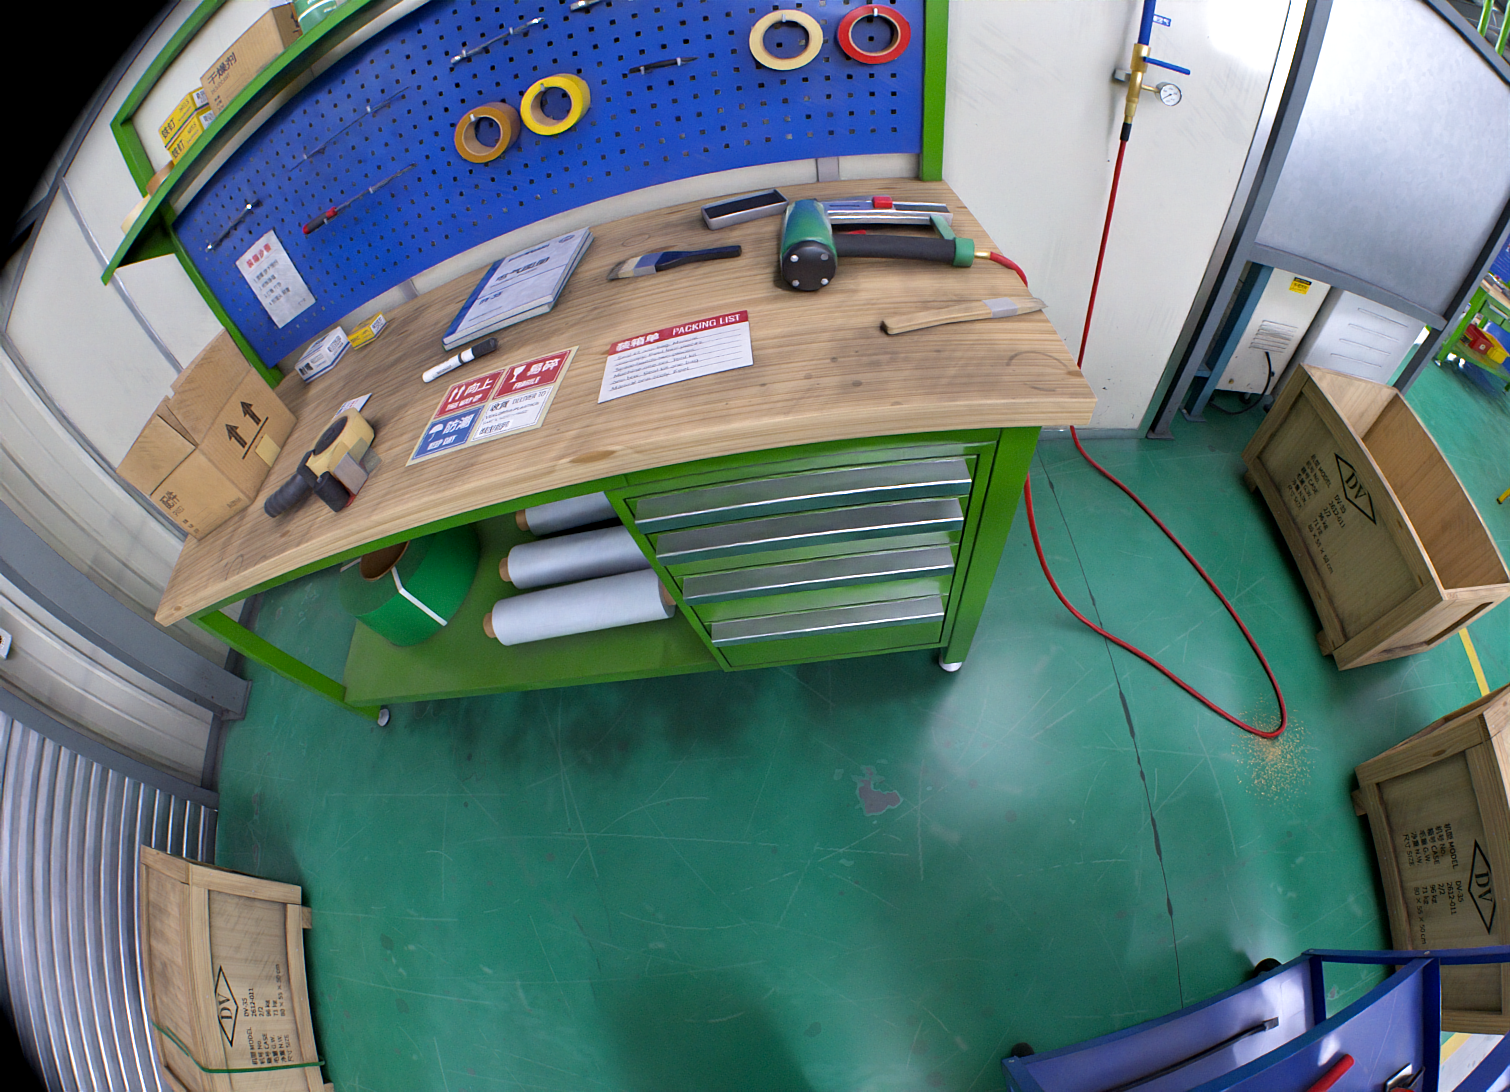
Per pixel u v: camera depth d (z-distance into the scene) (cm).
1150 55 51.8
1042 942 96.8
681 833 108.7
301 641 133.1
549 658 106.2
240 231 35.8
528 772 114.3
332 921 91.1
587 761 115.8
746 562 74.7
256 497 52.8
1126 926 96.8
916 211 64.6
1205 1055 69.1
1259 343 136.8
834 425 49.5
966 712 119.6
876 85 60.9
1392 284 91.8
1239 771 109.9
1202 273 100.0
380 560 106.2
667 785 113.5
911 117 67.2
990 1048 87.1
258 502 52.0
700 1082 83.9
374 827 105.4
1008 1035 88.2
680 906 101.6
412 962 89.9
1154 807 107.9
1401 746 91.4
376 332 70.5
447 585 106.7
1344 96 45.9
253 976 58.7
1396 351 123.2
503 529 123.1
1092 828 106.9
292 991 70.1
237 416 45.1
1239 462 154.0
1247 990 75.1
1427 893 73.2
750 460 56.8
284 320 61.3
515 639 101.6
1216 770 110.5
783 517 66.6
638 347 54.8
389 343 68.1
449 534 105.8
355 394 61.0
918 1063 86.3
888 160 77.8
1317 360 134.8
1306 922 91.3
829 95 63.8
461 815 108.8
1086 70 57.6
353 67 24.2
